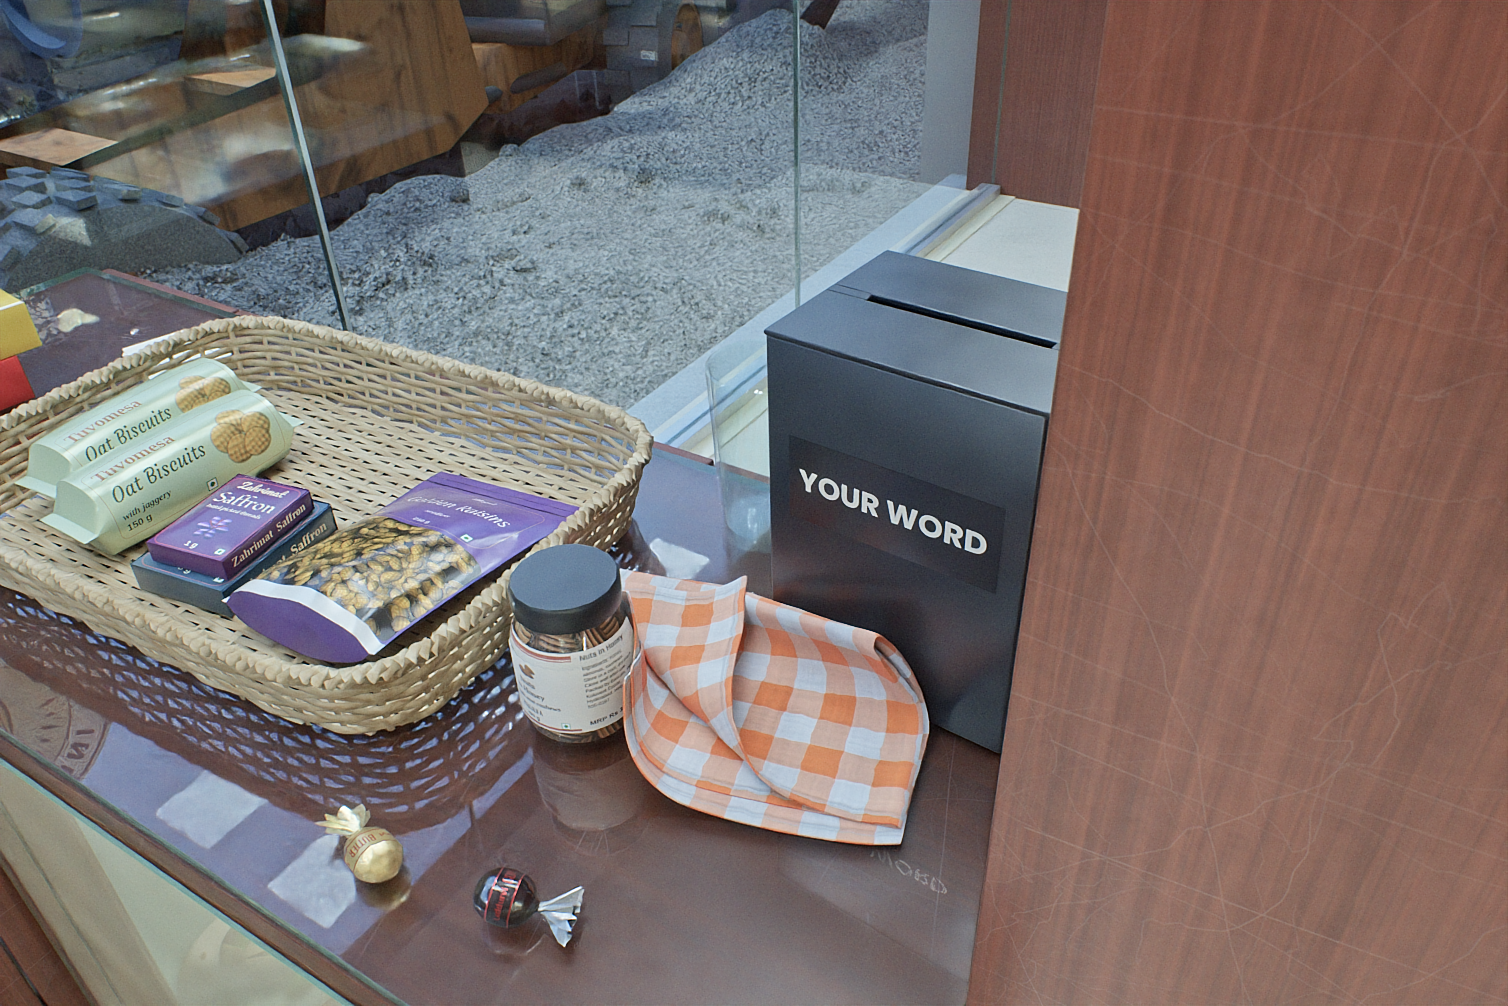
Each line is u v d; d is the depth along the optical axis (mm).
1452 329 225
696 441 2460
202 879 552
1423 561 252
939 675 591
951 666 582
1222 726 304
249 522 715
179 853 558
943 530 540
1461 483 239
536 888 516
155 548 700
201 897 571
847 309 563
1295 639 279
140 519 743
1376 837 295
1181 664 301
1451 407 233
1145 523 285
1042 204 3640
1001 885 387
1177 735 313
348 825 551
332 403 922
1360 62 211
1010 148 3615
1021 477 498
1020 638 326
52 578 643
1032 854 370
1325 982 330
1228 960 347
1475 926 293
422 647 583
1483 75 202
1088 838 353
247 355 932
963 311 557
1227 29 220
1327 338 239
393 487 815
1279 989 341
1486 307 220
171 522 768
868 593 593
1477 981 301
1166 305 254
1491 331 222
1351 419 245
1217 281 245
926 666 593
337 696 581
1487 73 201
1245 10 216
